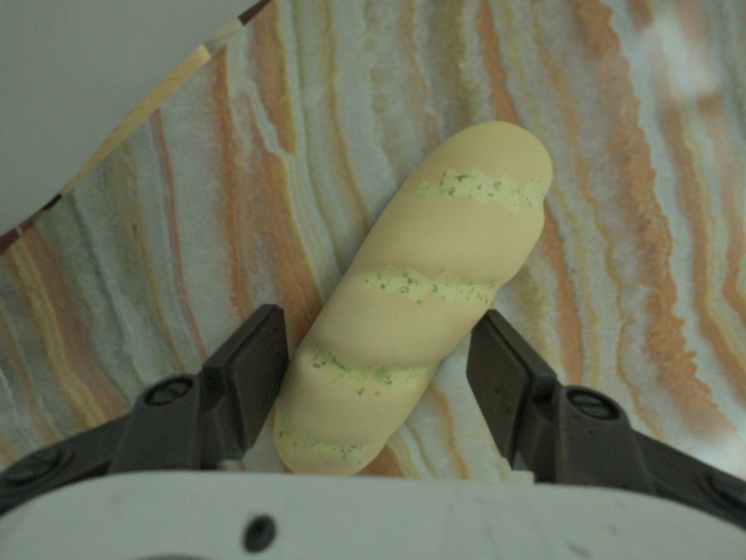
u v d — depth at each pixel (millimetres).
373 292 83
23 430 143
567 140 109
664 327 116
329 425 84
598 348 119
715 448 122
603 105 106
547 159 79
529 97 108
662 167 108
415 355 81
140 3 90
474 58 107
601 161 109
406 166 114
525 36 105
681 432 122
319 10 108
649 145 107
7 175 105
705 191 108
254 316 91
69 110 103
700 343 116
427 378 94
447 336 82
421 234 77
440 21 106
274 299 125
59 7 80
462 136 83
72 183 381
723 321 115
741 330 115
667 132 106
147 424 53
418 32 107
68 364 136
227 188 120
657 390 120
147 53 104
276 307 103
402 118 112
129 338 132
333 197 117
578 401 61
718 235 110
